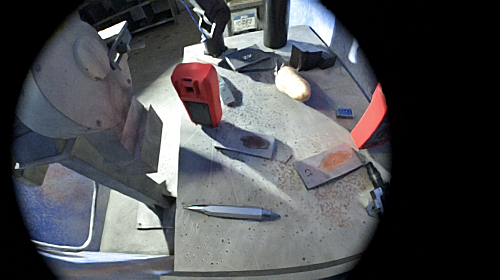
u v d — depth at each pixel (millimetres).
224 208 261
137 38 2895
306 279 167
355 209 226
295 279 171
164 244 1083
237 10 1384
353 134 263
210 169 320
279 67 373
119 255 935
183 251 261
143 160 420
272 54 426
